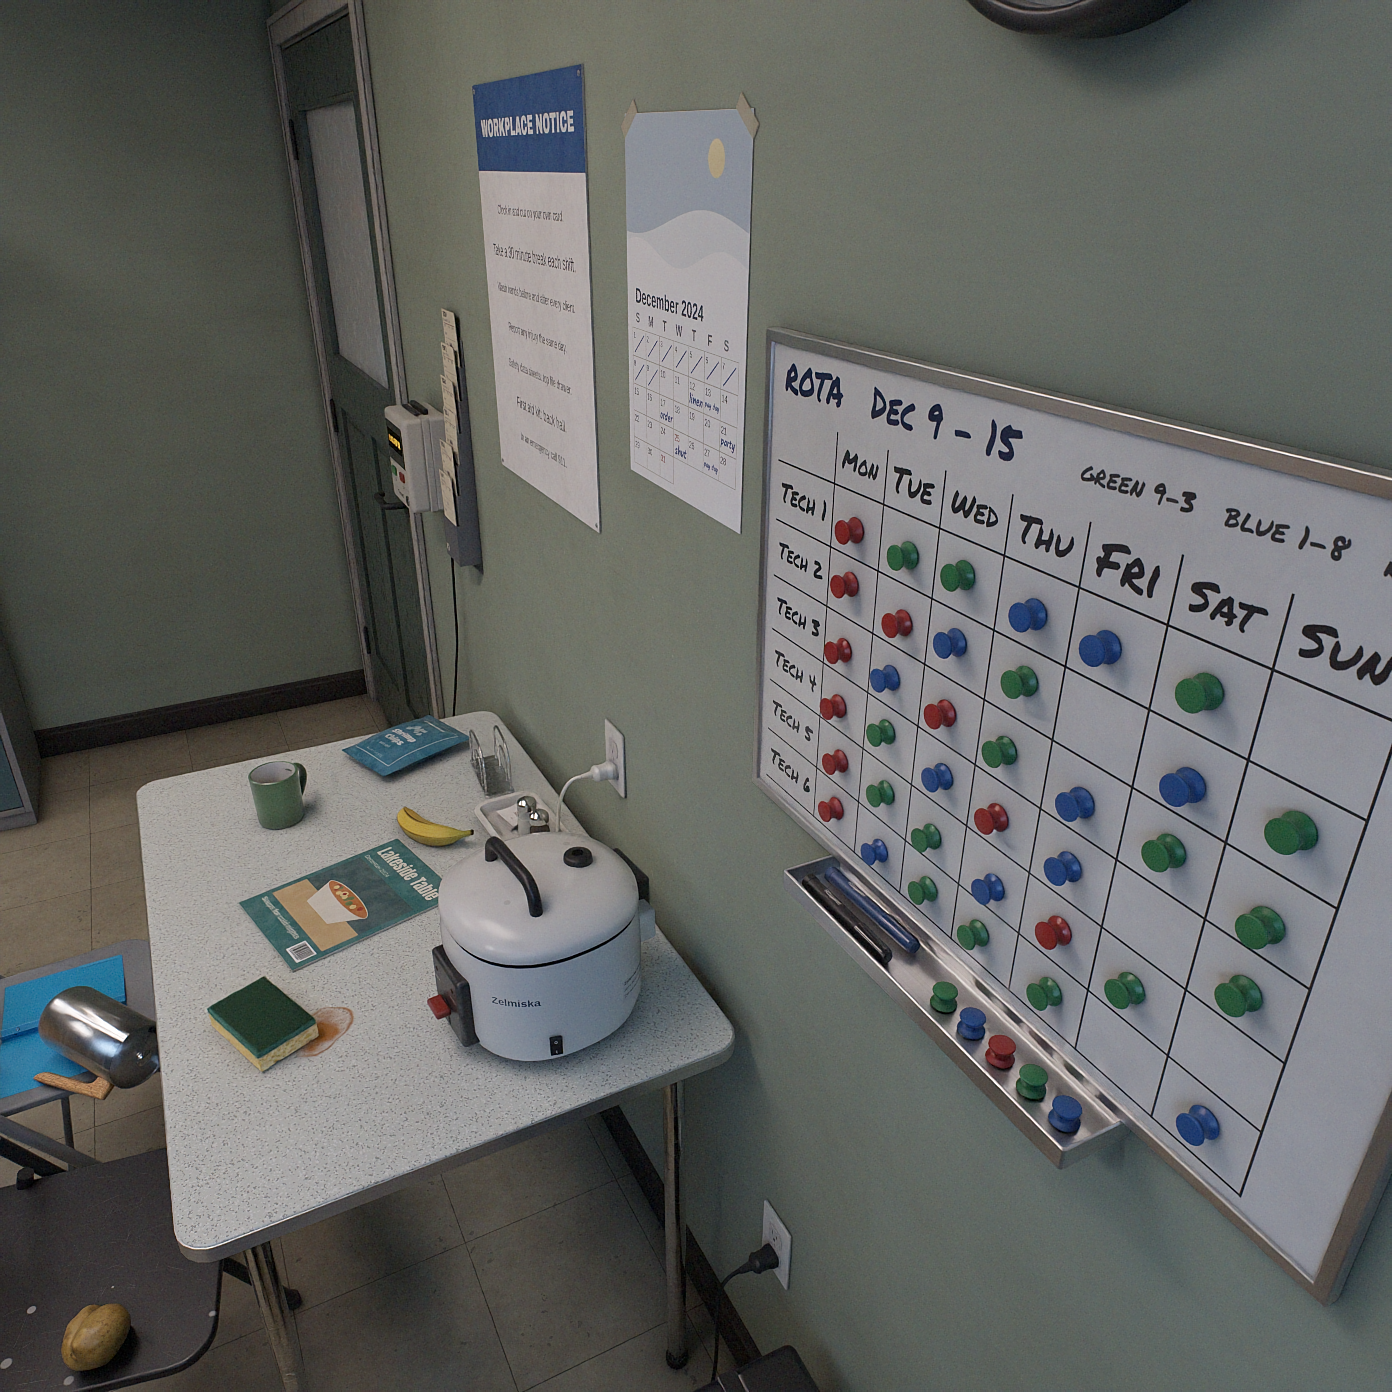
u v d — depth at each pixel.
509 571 2.062
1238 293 0.614
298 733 3.751
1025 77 0.718
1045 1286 0.978
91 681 3.576
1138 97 0.646
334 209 2.934
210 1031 1.445
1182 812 0.712
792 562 1.092
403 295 2.363
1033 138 0.723
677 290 1.216
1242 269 0.609
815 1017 1.284
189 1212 1.196
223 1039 1.432
